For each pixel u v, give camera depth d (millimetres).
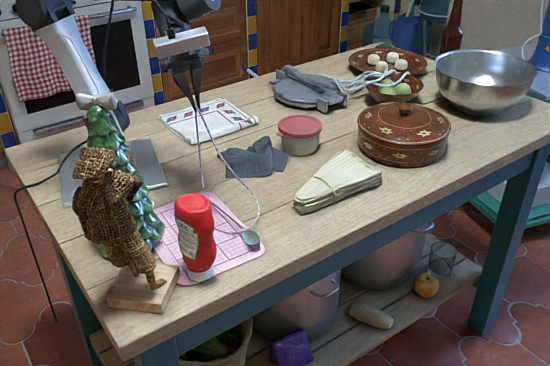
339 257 1139
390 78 1536
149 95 3057
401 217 1116
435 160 1230
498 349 1821
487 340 1855
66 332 1914
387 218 1086
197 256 877
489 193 2320
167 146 1323
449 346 1835
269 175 1205
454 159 1249
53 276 2156
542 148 1458
